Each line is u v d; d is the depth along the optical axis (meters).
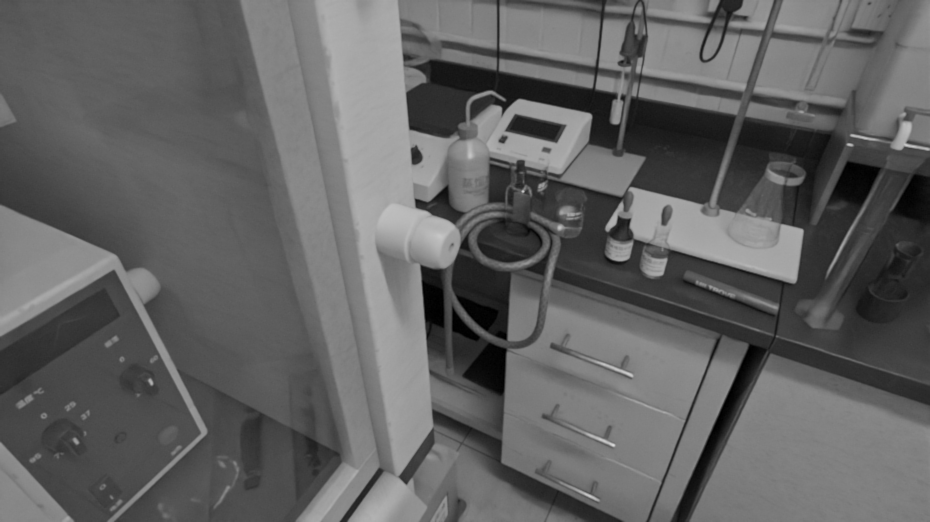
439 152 1.035
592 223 0.987
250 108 0.321
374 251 0.425
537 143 1.118
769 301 0.804
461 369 1.604
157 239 0.543
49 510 0.484
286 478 0.606
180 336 0.657
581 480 1.257
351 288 0.442
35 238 0.483
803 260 0.907
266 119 0.320
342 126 0.350
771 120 1.200
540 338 1.055
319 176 0.368
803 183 1.097
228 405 0.680
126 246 0.586
